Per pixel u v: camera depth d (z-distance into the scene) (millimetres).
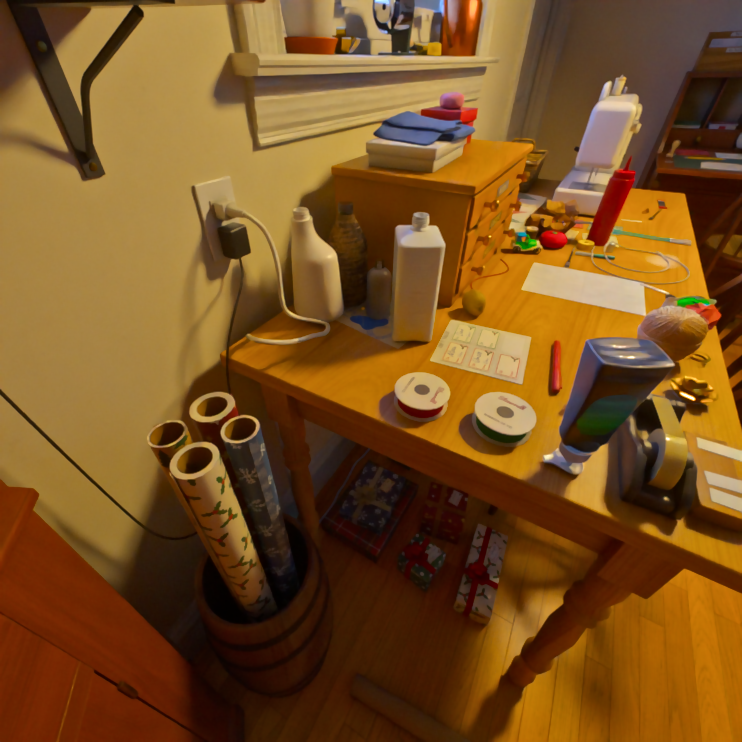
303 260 646
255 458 472
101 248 471
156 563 735
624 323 733
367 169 706
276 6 567
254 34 542
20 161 385
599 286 851
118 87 436
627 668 941
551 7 2199
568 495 442
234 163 597
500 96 1658
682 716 878
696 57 2161
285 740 837
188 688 607
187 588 847
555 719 868
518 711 877
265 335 692
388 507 1162
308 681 870
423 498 1289
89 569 396
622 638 988
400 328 654
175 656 575
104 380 528
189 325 620
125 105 447
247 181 629
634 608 1042
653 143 2426
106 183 454
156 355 585
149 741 467
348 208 669
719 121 2190
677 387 561
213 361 691
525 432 483
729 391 584
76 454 529
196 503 437
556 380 582
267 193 675
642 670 939
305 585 660
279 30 583
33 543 325
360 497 1170
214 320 662
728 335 920
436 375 608
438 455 506
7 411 443
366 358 641
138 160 476
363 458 1416
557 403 560
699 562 394
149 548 706
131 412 580
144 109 465
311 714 868
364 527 1149
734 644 985
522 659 827
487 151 849
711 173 1712
